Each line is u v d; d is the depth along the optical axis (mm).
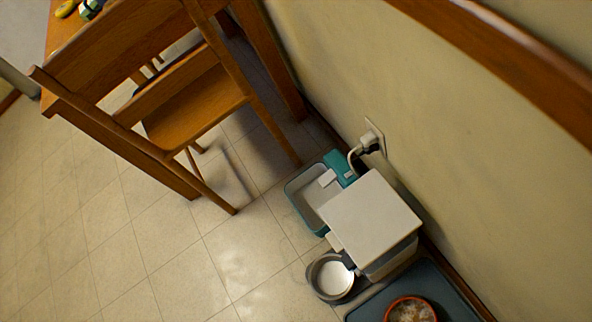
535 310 515
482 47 254
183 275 1230
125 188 1536
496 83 289
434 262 1000
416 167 666
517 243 443
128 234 1401
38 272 1468
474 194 487
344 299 1014
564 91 201
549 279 407
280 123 1433
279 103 1488
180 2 605
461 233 657
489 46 245
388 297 989
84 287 1339
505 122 312
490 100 314
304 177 1209
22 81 2174
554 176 286
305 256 1133
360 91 679
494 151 364
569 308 393
